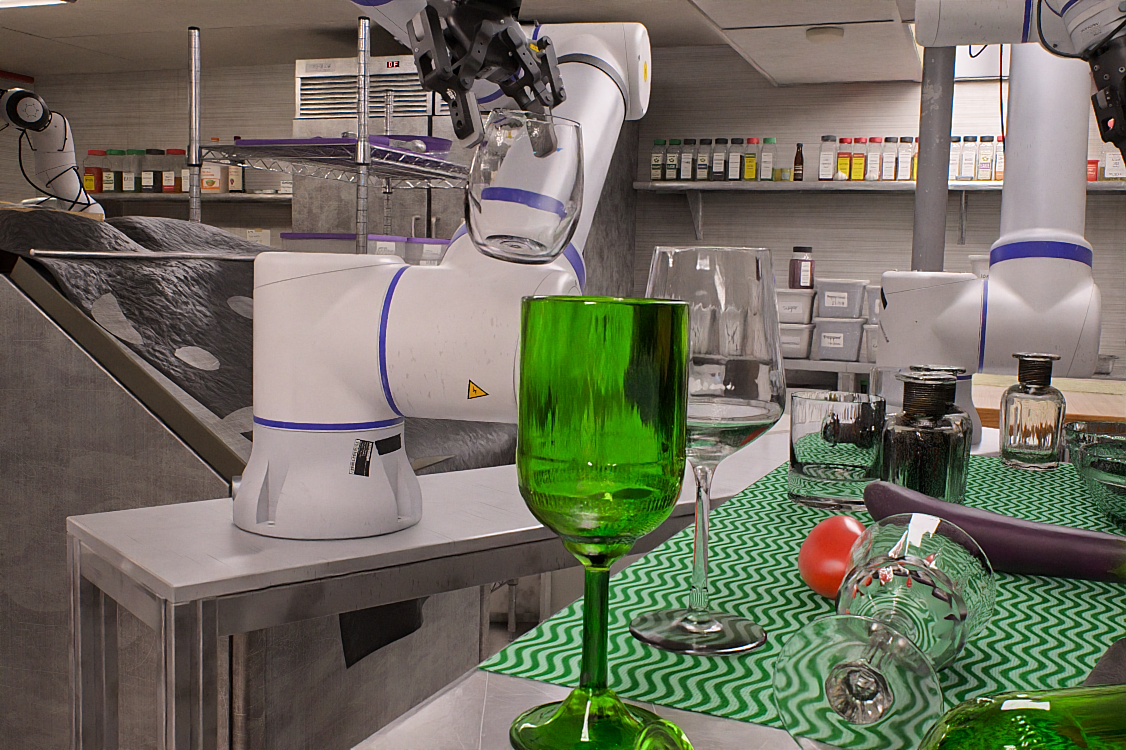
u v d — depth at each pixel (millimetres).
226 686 1501
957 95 4754
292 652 1591
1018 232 1821
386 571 1073
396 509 1139
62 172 3251
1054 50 1333
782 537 892
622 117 1489
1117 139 1237
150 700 1550
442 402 1098
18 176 6468
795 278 4534
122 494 1538
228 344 1727
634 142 5168
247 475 1146
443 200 4753
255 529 1116
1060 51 1325
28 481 1598
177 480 1503
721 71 5101
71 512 1574
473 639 2183
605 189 4816
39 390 1577
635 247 5313
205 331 1714
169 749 957
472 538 1132
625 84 1509
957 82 4750
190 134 2486
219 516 1190
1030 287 1780
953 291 1813
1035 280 1778
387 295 1096
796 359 4493
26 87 6484
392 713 1886
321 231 4978
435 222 4726
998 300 1794
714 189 4875
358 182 2345
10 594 1627
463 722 519
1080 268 1782
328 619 1677
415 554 1090
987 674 597
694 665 599
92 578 1115
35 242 1669
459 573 1128
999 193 4697
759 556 831
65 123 3245
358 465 1123
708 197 5169
